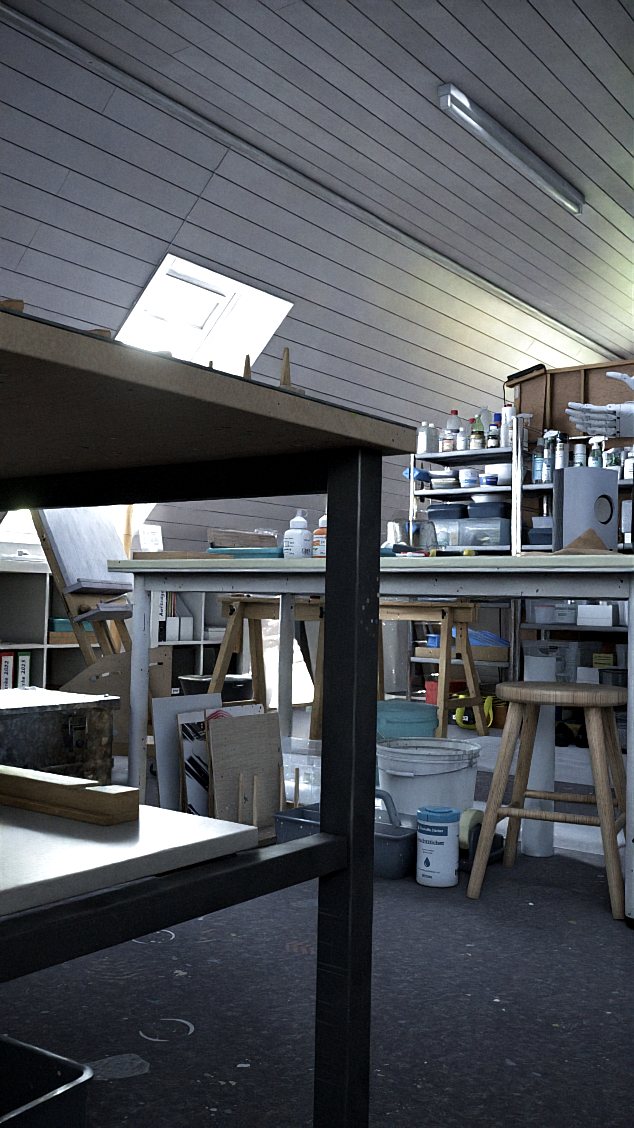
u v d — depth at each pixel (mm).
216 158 4186
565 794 2395
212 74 3667
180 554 2795
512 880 2350
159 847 836
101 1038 1455
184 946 1850
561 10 3227
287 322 5169
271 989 1654
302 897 2175
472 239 5253
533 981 1716
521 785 2426
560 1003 1623
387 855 2336
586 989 1685
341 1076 965
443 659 4751
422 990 1665
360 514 983
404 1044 1458
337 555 994
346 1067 962
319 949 986
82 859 792
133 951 1818
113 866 783
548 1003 1622
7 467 1209
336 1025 970
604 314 6531
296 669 6435
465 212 4897
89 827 903
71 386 738
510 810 2202
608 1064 1409
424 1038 1480
